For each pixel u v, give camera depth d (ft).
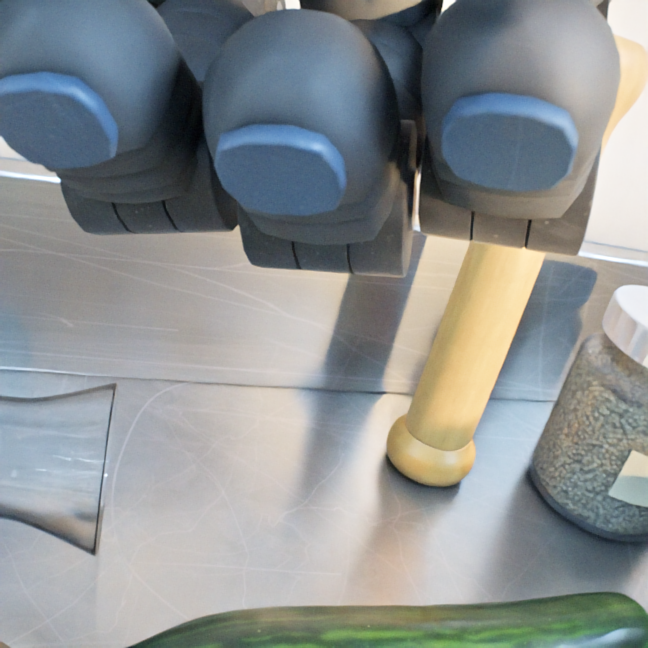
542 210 0.248
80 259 1.007
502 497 1.084
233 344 1.143
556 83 0.184
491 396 1.339
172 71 0.226
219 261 1.062
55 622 0.707
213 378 1.168
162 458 0.982
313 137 0.197
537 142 0.190
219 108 0.207
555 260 1.209
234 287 1.090
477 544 0.975
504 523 1.029
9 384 1.040
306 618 0.649
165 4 0.335
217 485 0.961
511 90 0.188
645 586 0.966
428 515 1.008
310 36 0.200
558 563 0.974
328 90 0.199
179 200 0.274
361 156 0.213
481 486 1.097
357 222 0.255
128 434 1.009
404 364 1.248
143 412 1.063
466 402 0.997
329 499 0.991
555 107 0.183
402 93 0.312
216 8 0.328
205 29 0.312
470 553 0.956
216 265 1.064
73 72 0.194
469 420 1.018
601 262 1.235
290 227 0.261
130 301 1.061
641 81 0.767
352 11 0.345
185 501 0.919
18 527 0.807
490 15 0.188
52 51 0.191
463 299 0.947
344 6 0.344
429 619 0.679
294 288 1.116
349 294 1.146
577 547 1.014
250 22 0.211
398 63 0.325
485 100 0.186
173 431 1.041
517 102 0.183
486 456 1.173
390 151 0.235
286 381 1.206
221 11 0.328
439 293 1.187
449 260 1.157
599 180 1.261
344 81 0.201
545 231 0.267
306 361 1.194
